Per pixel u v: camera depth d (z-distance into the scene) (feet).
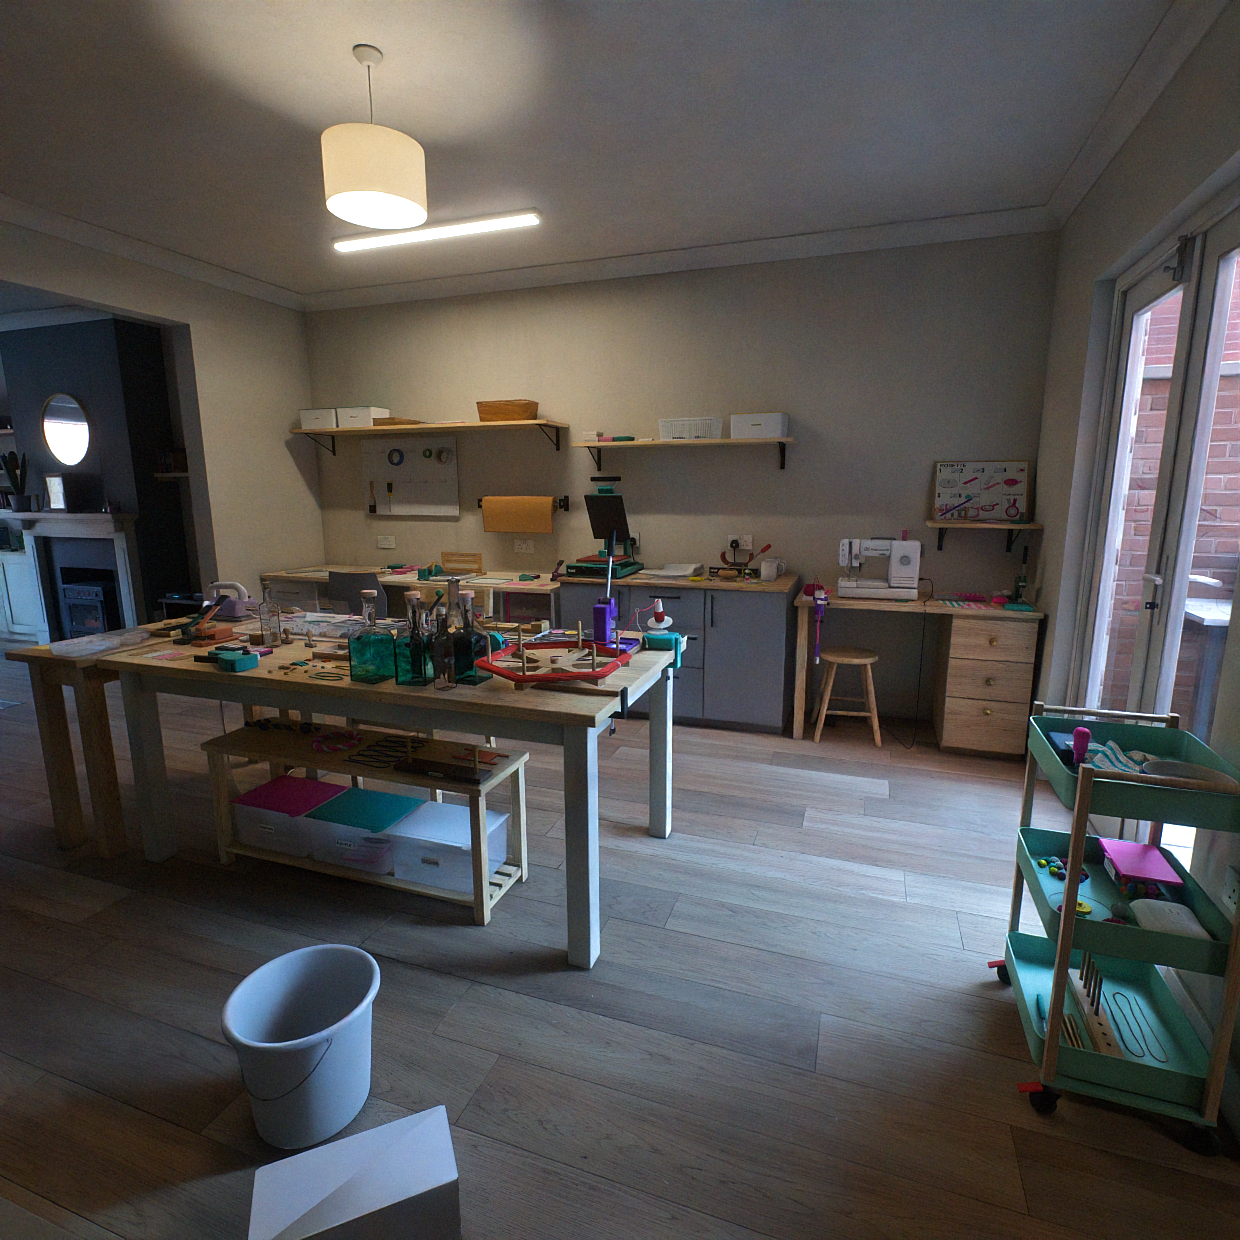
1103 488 9.054
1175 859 5.216
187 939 6.615
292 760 7.227
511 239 11.935
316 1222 3.570
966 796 9.583
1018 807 9.250
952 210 10.745
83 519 16.866
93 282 11.478
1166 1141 4.546
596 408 13.782
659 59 6.909
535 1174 4.344
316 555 16.477
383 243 11.634
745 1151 4.489
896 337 11.780
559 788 9.884
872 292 11.782
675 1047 5.321
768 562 12.335
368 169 6.542
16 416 17.849
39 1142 4.570
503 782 10.093
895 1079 5.028
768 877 7.623
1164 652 6.973
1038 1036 4.769
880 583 11.247
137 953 6.418
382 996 5.865
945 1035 5.428
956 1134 4.600
